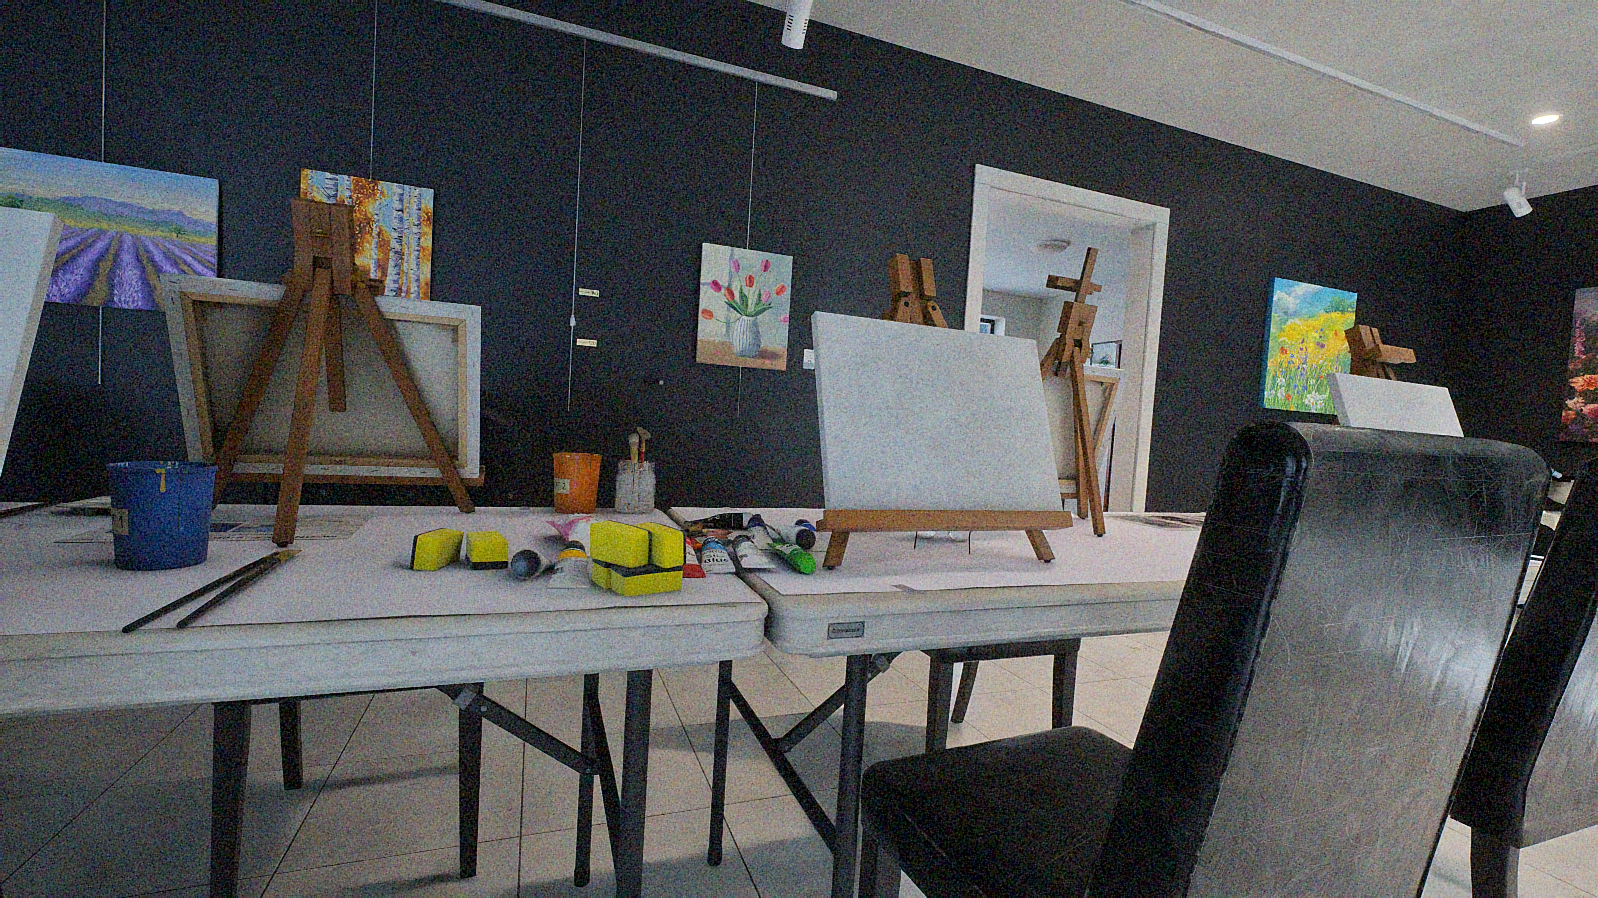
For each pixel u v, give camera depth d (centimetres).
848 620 77.0
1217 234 400.6
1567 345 435.6
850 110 311.8
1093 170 364.5
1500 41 287.5
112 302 220.2
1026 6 283.7
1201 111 363.9
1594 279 425.6
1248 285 412.7
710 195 291.1
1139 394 386.6
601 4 270.5
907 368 103.6
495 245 262.4
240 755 119.1
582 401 277.7
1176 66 321.9
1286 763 53.2
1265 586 48.4
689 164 287.1
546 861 142.3
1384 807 62.5
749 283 296.3
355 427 113.8
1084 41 306.2
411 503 159.8
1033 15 289.5
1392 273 462.2
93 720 189.1
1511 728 99.7
